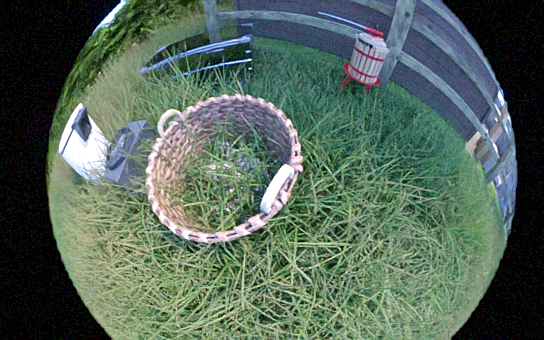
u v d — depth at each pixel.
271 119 0.583
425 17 0.420
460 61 0.414
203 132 0.662
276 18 1.050
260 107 0.576
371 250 0.556
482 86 0.335
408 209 0.636
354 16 0.862
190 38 0.879
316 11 0.977
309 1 0.900
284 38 1.389
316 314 0.531
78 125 0.280
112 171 0.454
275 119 0.565
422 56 0.782
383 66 0.944
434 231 0.573
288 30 1.283
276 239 0.502
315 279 0.467
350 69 0.903
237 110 0.622
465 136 0.950
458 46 0.361
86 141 0.396
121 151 0.462
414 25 0.514
